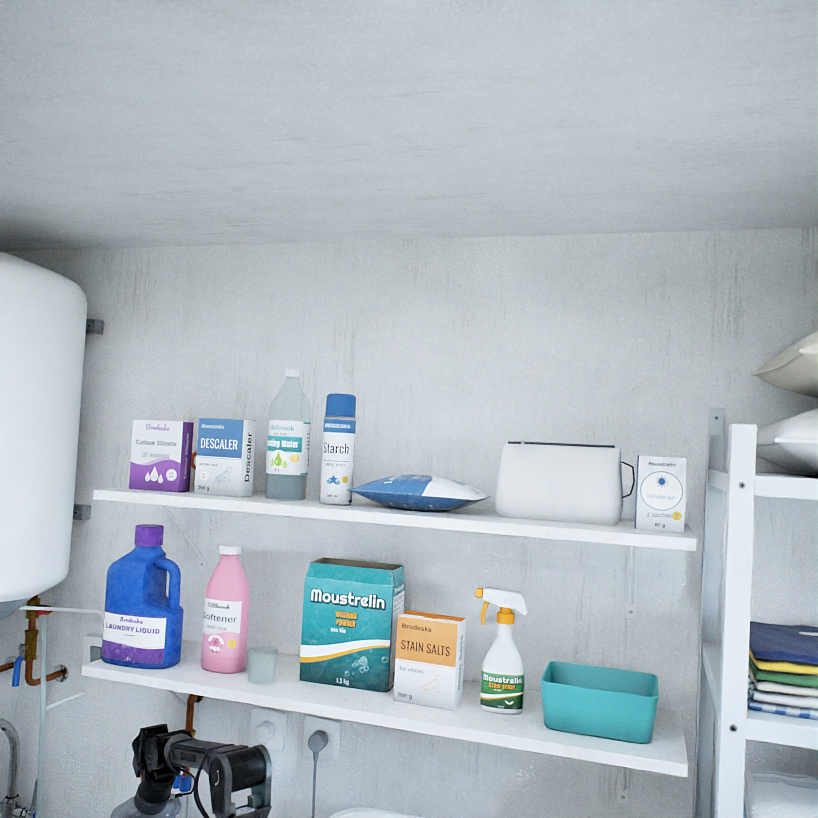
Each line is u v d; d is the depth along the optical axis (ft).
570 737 4.315
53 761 6.227
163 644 5.138
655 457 4.386
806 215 4.558
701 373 4.932
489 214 4.867
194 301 6.063
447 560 5.357
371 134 3.698
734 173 3.952
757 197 4.293
